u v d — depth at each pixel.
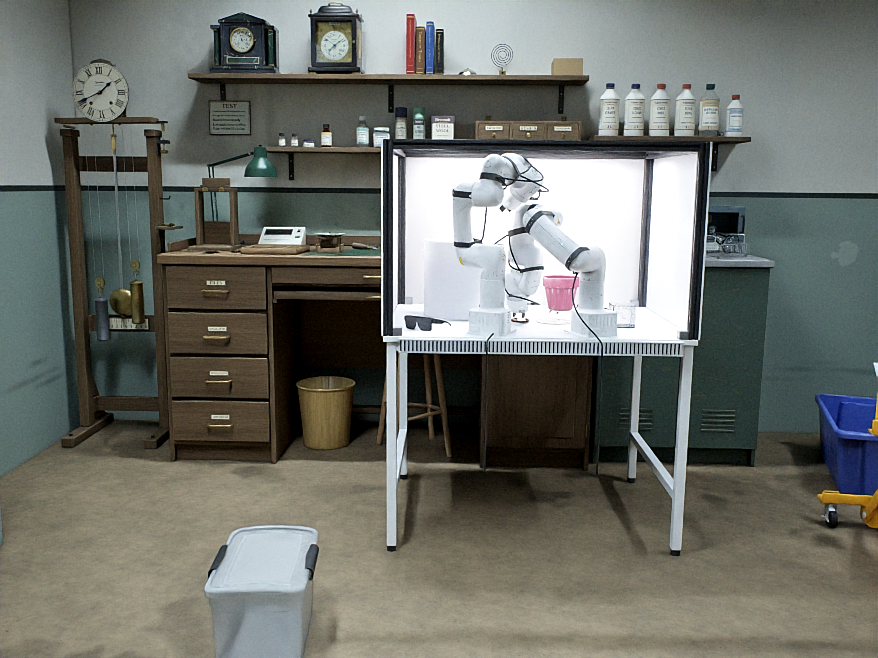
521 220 2.778
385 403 3.828
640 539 2.877
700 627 2.305
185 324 3.511
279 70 3.957
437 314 2.983
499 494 3.283
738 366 3.547
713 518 3.066
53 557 2.695
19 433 3.561
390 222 2.575
